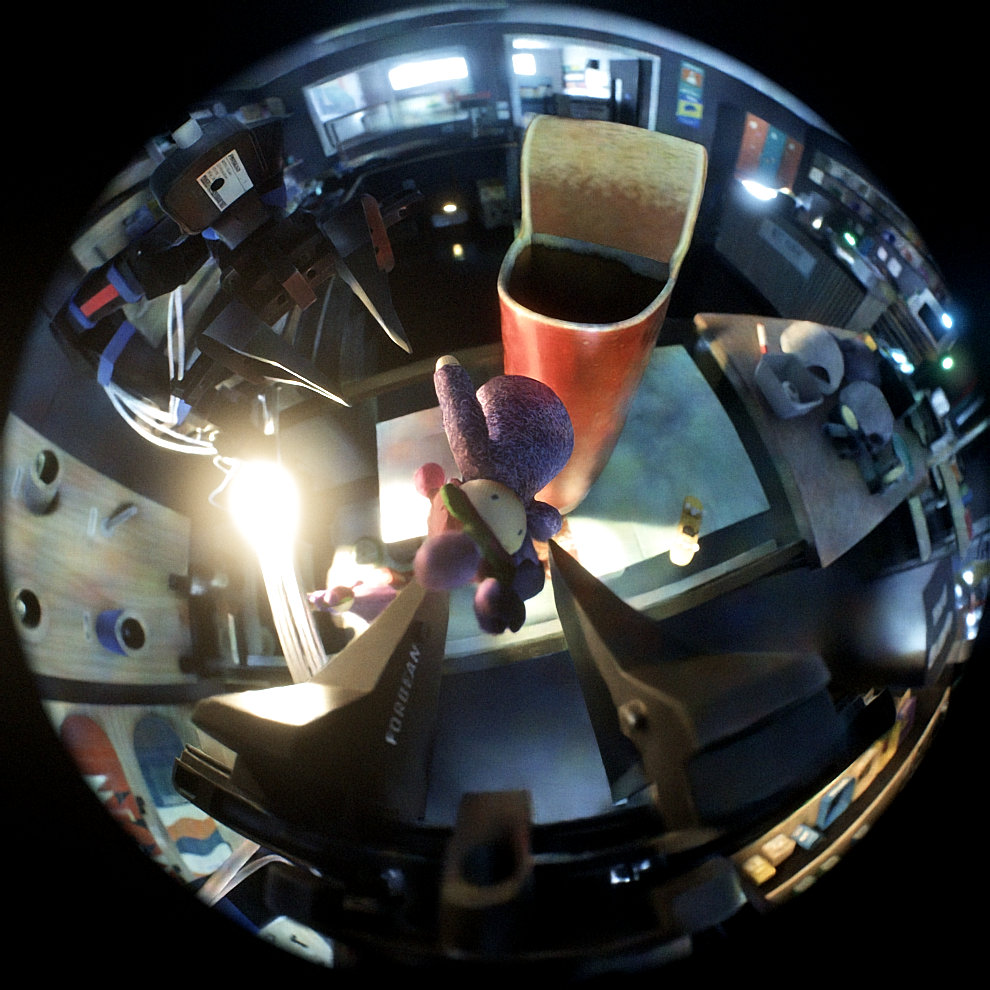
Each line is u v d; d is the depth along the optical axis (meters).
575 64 2.596
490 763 1.047
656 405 0.446
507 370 0.204
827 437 0.431
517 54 2.606
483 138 1.532
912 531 1.001
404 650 0.068
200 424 0.314
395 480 0.441
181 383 0.111
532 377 0.181
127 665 0.386
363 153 1.556
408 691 0.066
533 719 1.106
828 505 0.388
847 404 0.405
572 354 0.151
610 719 0.057
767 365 0.428
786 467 0.430
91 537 0.375
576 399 0.185
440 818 0.947
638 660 0.052
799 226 0.960
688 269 1.962
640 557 0.376
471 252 2.159
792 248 1.161
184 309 0.787
